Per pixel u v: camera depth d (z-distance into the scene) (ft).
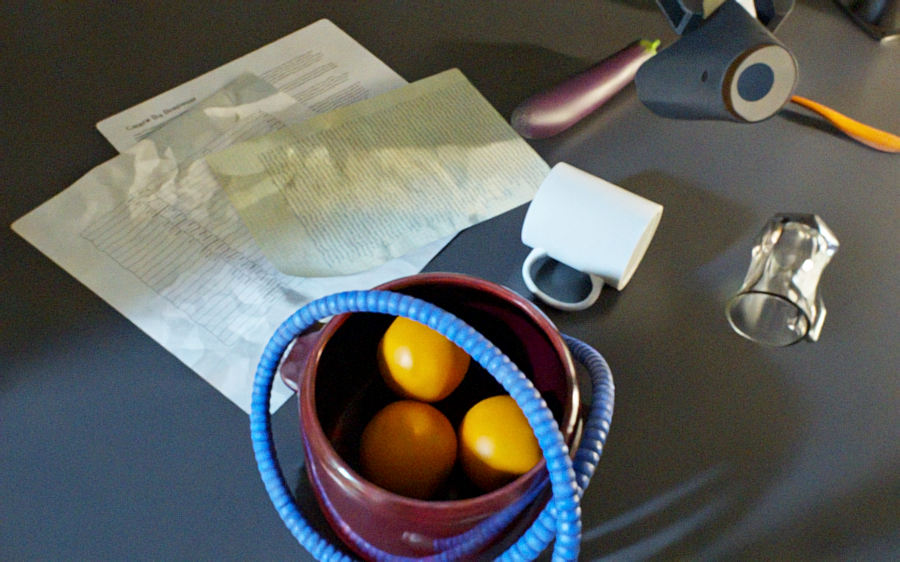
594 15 3.076
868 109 2.777
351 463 1.903
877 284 2.315
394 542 1.571
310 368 1.643
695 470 1.949
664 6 2.105
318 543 1.767
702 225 2.437
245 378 2.066
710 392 2.082
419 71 2.846
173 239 2.331
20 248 2.305
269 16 3.011
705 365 2.132
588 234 2.122
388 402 1.999
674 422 2.026
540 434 1.517
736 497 1.911
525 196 2.488
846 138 2.687
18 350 2.101
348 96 2.750
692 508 1.890
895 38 3.011
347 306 1.686
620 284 2.181
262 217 2.397
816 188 2.543
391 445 1.681
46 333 2.135
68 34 2.898
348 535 1.681
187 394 2.035
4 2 2.991
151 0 3.041
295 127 2.639
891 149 2.633
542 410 1.529
